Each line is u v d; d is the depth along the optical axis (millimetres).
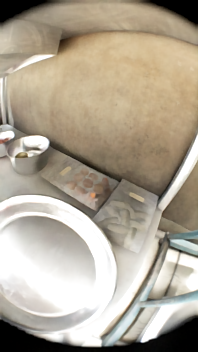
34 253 249
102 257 258
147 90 311
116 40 239
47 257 251
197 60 148
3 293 110
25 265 211
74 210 326
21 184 433
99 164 574
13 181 435
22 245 255
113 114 420
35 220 331
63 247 286
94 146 539
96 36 251
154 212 425
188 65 180
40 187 442
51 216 354
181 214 448
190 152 284
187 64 180
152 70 261
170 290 271
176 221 479
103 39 253
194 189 369
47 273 213
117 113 410
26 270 200
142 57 247
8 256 211
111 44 258
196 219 407
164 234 502
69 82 433
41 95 551
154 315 121
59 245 288
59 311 126
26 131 801
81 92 434
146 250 304
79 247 295
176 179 348
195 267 340
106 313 138
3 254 208
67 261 255
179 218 462
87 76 382
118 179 556
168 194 389
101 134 491
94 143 531
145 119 368
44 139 557
